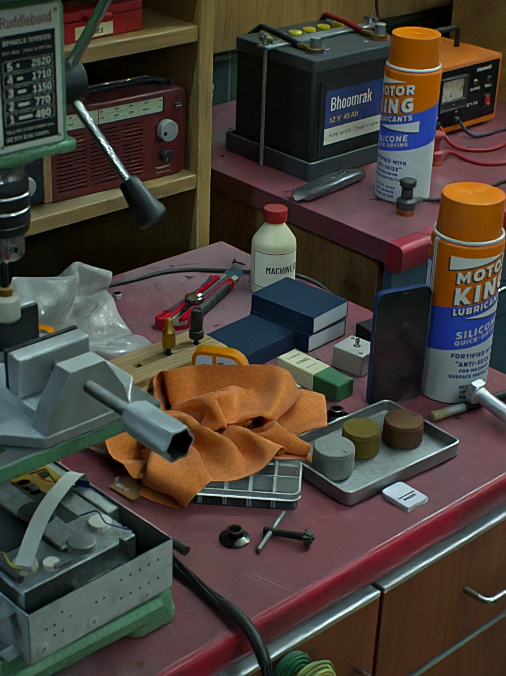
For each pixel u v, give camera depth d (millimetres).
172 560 1101
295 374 1535
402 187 1874
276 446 1330
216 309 1708
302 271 1969
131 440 1376
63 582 1041
